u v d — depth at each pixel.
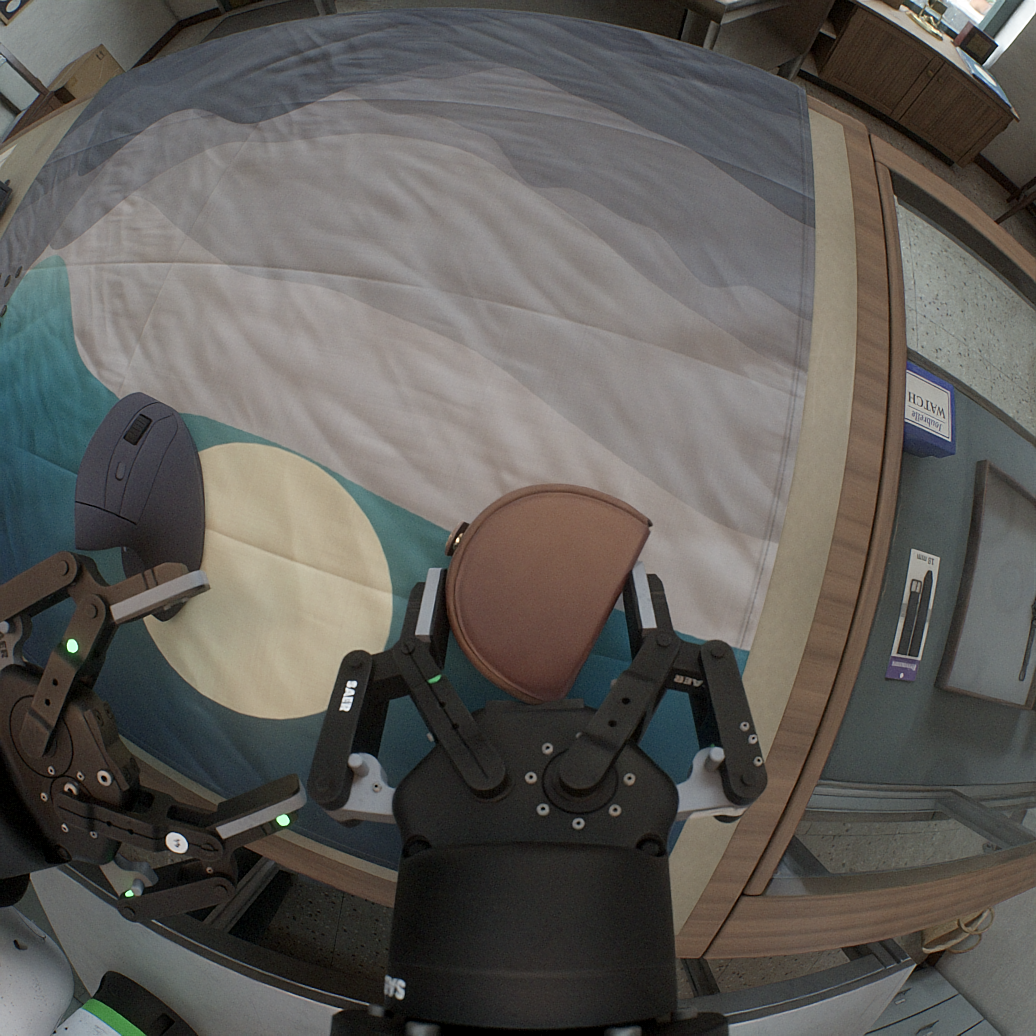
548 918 0.083
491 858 0.096
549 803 0.129
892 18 0.626
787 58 0.651
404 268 0.238
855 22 0.745
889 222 0.235
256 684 0.230
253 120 0.249
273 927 1.114
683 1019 0.078
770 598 0.226
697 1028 0.061
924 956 1.015
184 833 0.131
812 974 0.307
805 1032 0.254
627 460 0.230
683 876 0.220
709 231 0.235
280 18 1.292
